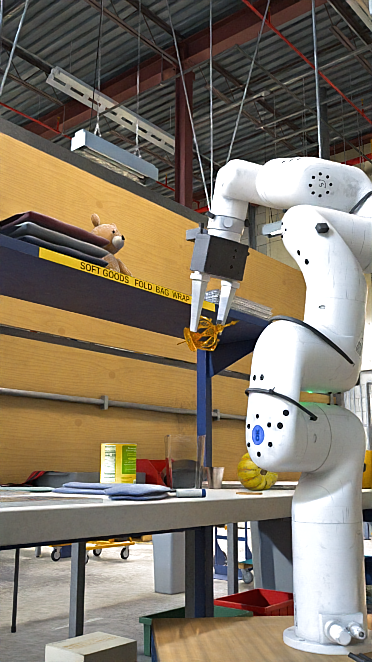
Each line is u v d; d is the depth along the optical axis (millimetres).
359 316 877
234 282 1371
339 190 1000
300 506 857
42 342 1932
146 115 9948
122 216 2278
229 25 7738
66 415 1966
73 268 1402
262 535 3629
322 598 814
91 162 3474
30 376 1882
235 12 7574
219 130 10456
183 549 5134
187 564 2350
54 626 3946
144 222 2366
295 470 841
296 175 992
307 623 820
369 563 4069
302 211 912
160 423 2288
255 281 2902
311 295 893
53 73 7927
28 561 6764
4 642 3567
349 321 868
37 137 3202
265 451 823
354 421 879
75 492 1226
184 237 2540
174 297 1653
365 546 8192
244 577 5503
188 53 8120
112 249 1690
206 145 10865
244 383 2727
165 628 916
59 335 1987
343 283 869
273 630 905
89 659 2201
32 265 1381
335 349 845
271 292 2996
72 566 2734
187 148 7825
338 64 8081
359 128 9430
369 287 9972
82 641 2361
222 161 11428
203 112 9929
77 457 1977
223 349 2215
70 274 1444
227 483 1701
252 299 2862
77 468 1971
